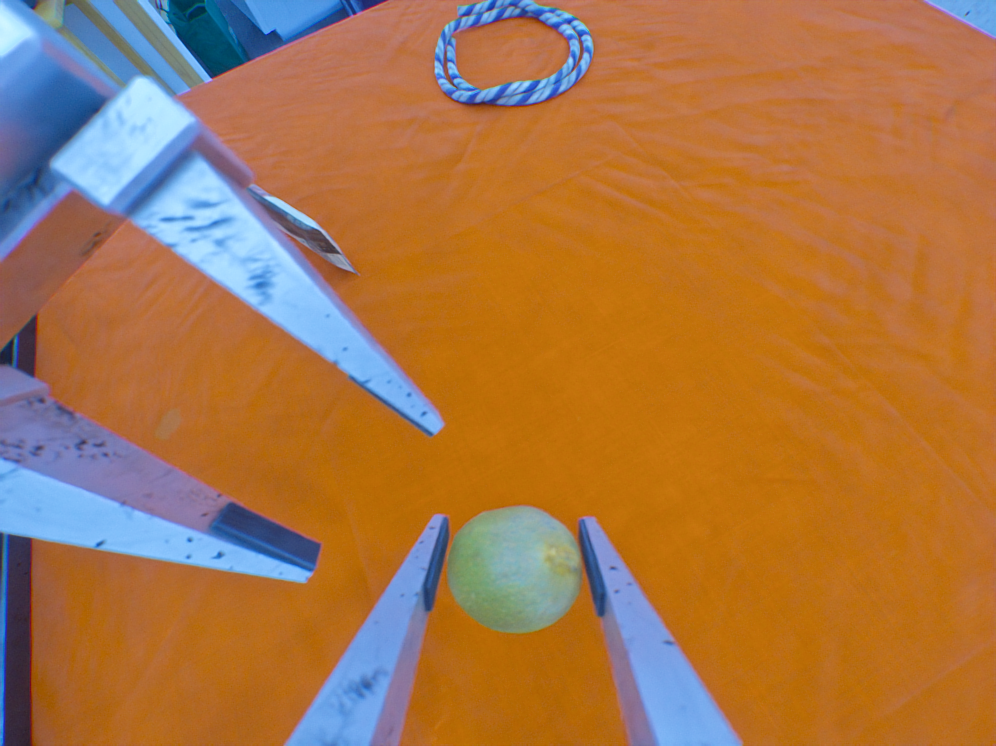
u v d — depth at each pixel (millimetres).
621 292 278
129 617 237
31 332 331
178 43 1270
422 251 314
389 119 381
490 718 197
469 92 361
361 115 389
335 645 218
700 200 299
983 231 261
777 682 187
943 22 339
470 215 322
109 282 348
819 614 195
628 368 256
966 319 240
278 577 96
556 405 253
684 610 203
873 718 178
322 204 349
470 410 259
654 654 79
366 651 81
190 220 68
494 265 300
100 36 1136
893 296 252
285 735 204
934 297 248
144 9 1130
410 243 319
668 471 230
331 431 266
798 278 265
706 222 291
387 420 264
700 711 67
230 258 72
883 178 286
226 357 300
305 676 214
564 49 388
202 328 314
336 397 275
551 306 281
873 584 197
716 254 280
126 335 322
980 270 251
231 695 215
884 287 255
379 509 243
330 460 259
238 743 206
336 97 406
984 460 211
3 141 54
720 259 278
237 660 221
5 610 234
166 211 66
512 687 200
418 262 311
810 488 217
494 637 210
